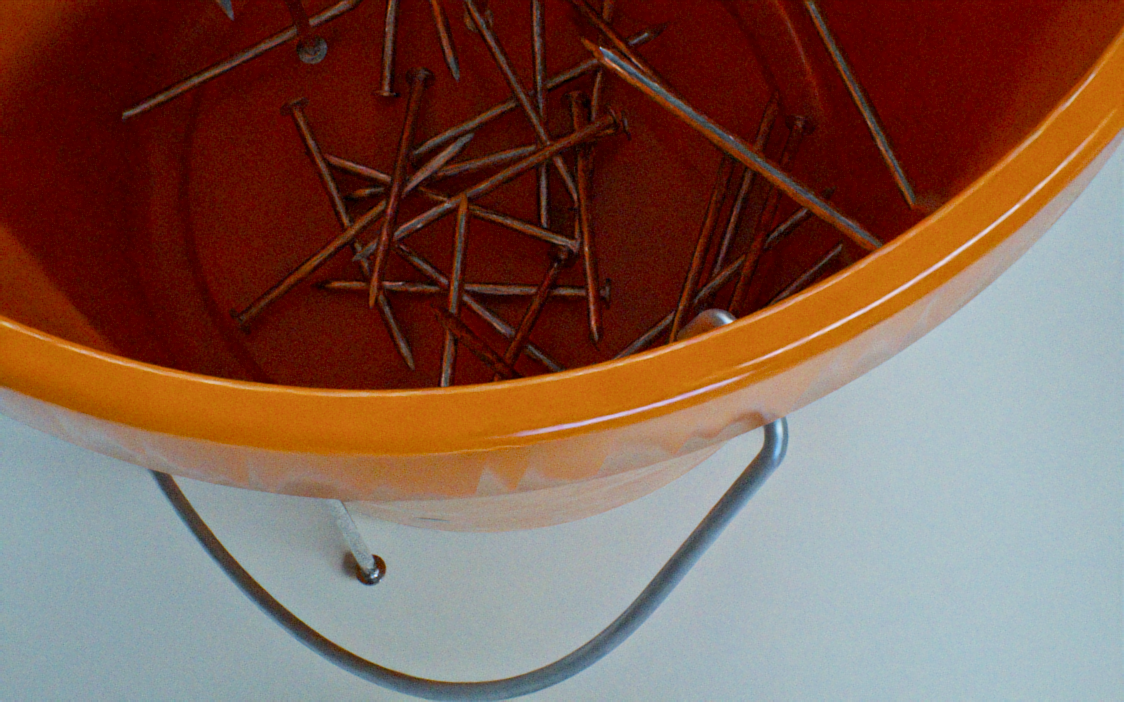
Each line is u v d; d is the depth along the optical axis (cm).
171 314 56.9
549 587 55.5
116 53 55.9
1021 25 41.1
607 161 57.6
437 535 55.8
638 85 43.0
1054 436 56.4
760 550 55.7
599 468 30.7
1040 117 31.7
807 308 28.6
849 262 53.6
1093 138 29.2
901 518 55.9
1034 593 55.5
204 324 56.9
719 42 58.4
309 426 28.2
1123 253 57.6
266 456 28.7
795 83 58.5
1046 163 29.0
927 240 28.8
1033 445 56.4
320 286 56.5
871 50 54.1
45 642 55.2
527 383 28.3
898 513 56.0
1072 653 55.1
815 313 28.5
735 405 29.4
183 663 55.1
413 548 55.7
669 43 58.4
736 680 54.9
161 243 57.4
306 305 56.7
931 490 56.1
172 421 28.3
